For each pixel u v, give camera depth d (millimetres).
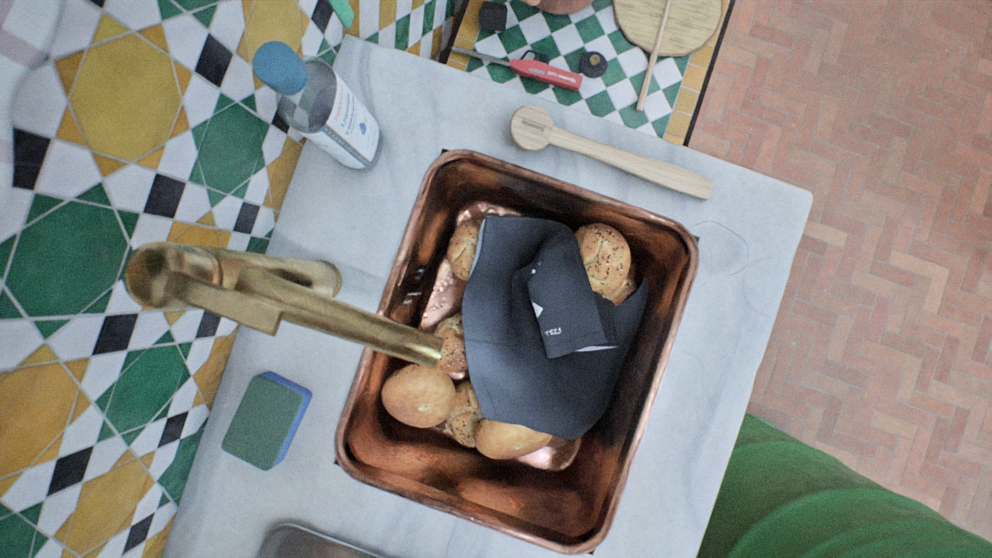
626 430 588
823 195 1466
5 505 322
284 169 539
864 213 1464
